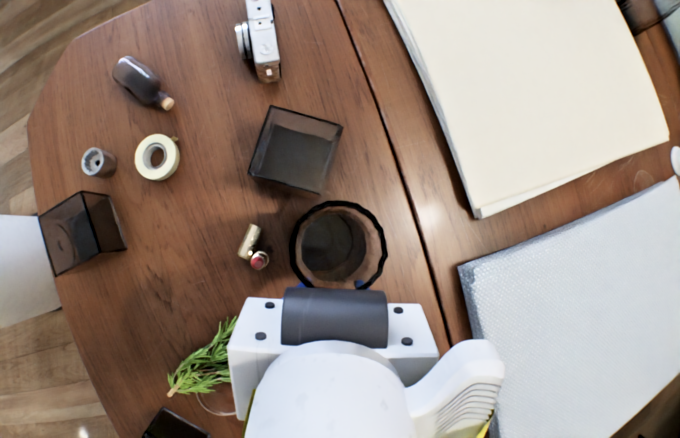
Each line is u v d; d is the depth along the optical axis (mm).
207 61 456
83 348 437
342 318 184
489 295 441
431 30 456
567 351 455
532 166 469
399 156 479
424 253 493
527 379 448
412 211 488
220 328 445
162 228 451
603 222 462
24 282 807
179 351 452
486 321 441
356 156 474
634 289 471
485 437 493
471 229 489
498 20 467
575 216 507
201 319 455
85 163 405
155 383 448
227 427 457
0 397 1073
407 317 211
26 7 1085
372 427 124
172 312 452
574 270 456
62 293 435
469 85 460
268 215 464
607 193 516
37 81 1108
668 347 486
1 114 1087
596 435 467
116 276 444
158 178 435
